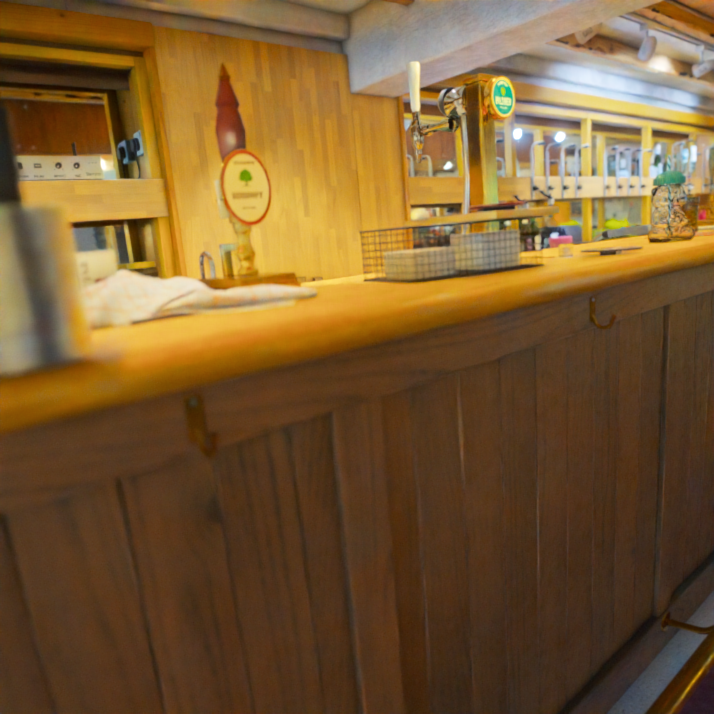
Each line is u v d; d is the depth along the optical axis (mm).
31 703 540
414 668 897
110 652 584
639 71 4015
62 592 547
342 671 798
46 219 434
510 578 1041
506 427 978
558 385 1068
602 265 951
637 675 1439
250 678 700
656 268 1055
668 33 3149
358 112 2700
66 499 541
